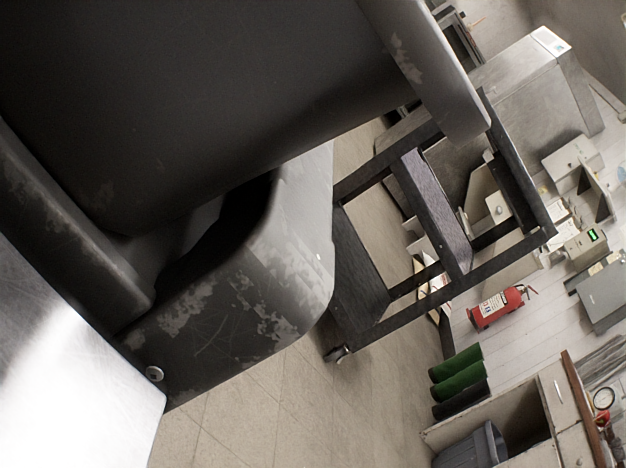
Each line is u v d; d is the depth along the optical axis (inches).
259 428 64.96
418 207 77.82
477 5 252.33
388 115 278.51
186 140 8.31
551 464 81.70
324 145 14.31
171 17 7.17
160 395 9.74
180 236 12.47
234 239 9.54
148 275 10.82
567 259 142.69
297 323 9.77
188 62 7.54
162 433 51.07
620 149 155.28
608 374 107.33
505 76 170.03
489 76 177.76
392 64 7.16
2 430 6.50
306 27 7.00
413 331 137.52
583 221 146.58
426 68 6.29
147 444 8.85
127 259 10.48
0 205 8.80
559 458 82.17
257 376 70.20
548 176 172.20
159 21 7.22
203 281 9.32
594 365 112.86
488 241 100.61
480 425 105.81
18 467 6.42
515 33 257.96
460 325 154.89
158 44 7.43
